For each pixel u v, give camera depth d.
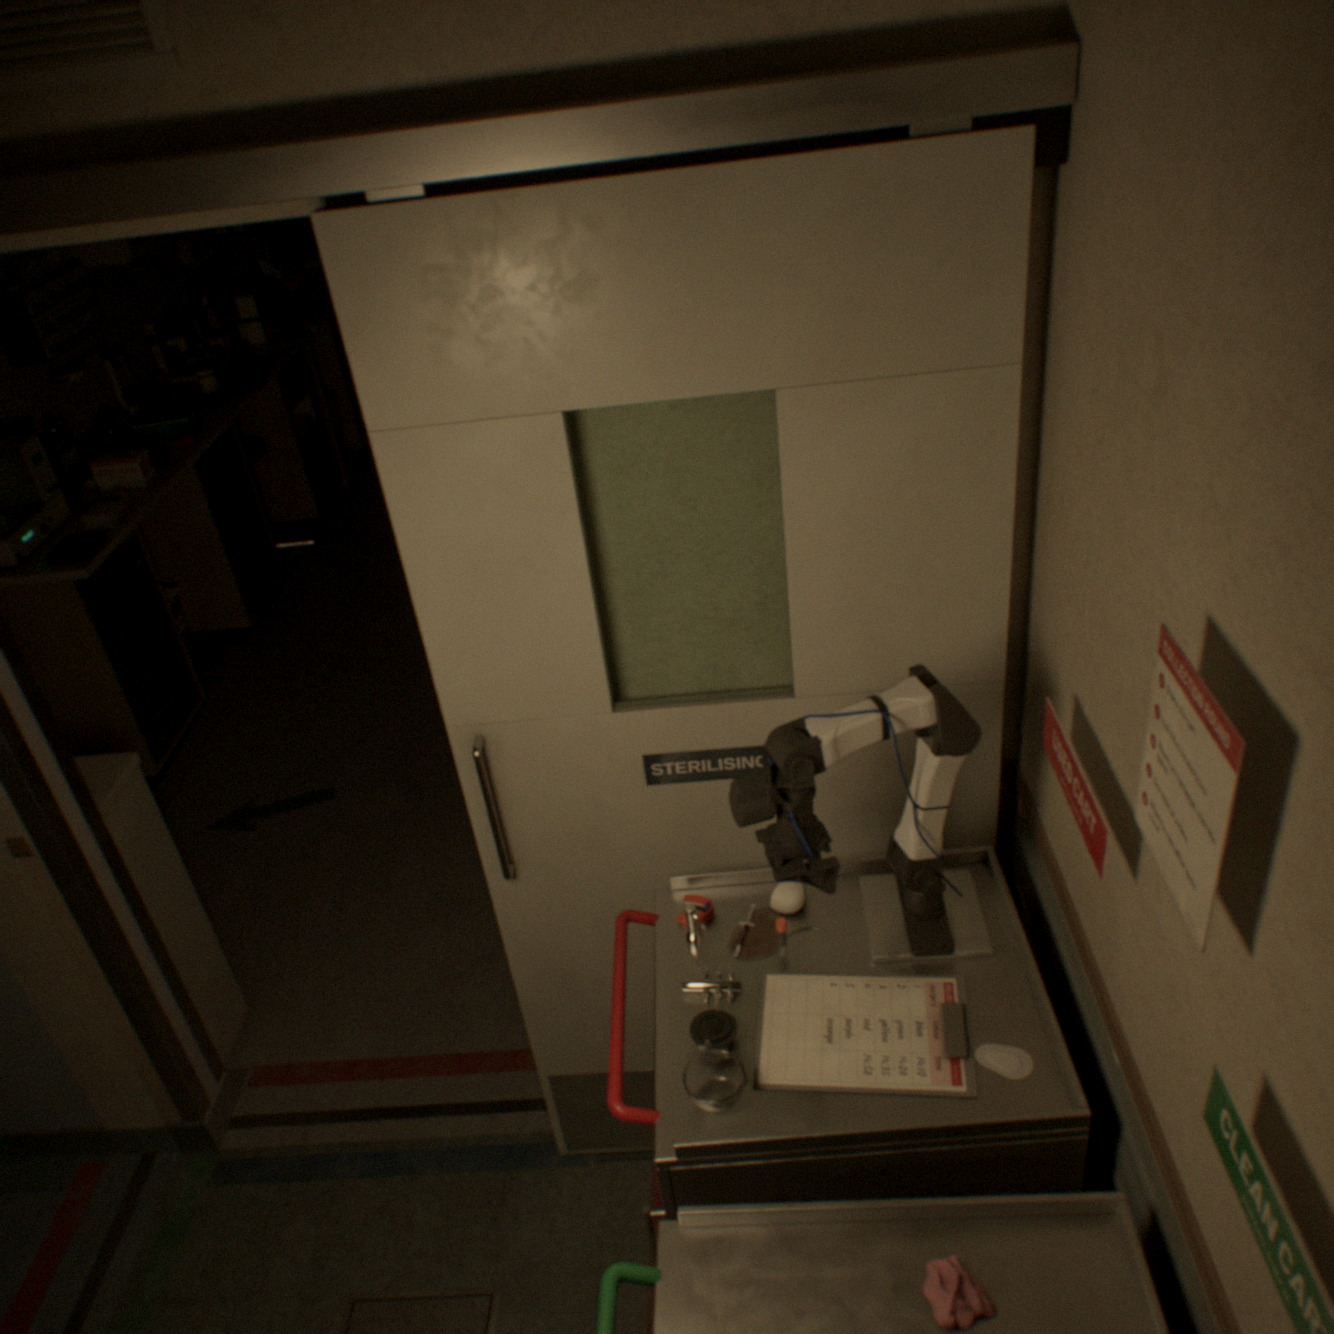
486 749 2.080
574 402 1.724
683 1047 1.767
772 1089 1.684
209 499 4.731
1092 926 1.743
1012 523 1.817
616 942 1.935
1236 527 1.114
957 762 1.736
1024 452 1.833
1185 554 1.249
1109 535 1.504
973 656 1.952
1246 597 1.105
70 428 4.553
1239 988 1.202
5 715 2.192
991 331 1.654
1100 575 1.557
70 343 4.540
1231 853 1.193
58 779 2.342
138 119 1.596
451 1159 2.763
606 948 2.348
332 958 3.377
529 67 1.551
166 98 1.581
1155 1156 1.509
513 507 1.819
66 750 2.375
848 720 1.657
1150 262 1.279
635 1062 2.539
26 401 4.477
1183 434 1.227
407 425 1.749
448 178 1.546
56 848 2.331
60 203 1.574
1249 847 1.147
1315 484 0.954
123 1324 2.513
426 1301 2.476
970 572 1.865
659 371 1.696
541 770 2.103
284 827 3.927
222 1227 2.683
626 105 1.494
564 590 1.899
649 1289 2.443
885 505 1.805
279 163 1.541
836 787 2.110
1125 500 1.430
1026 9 1.503
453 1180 2.716
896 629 1.926
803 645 1.947
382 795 4.015
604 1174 2.683
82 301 4.651
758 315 1.649
